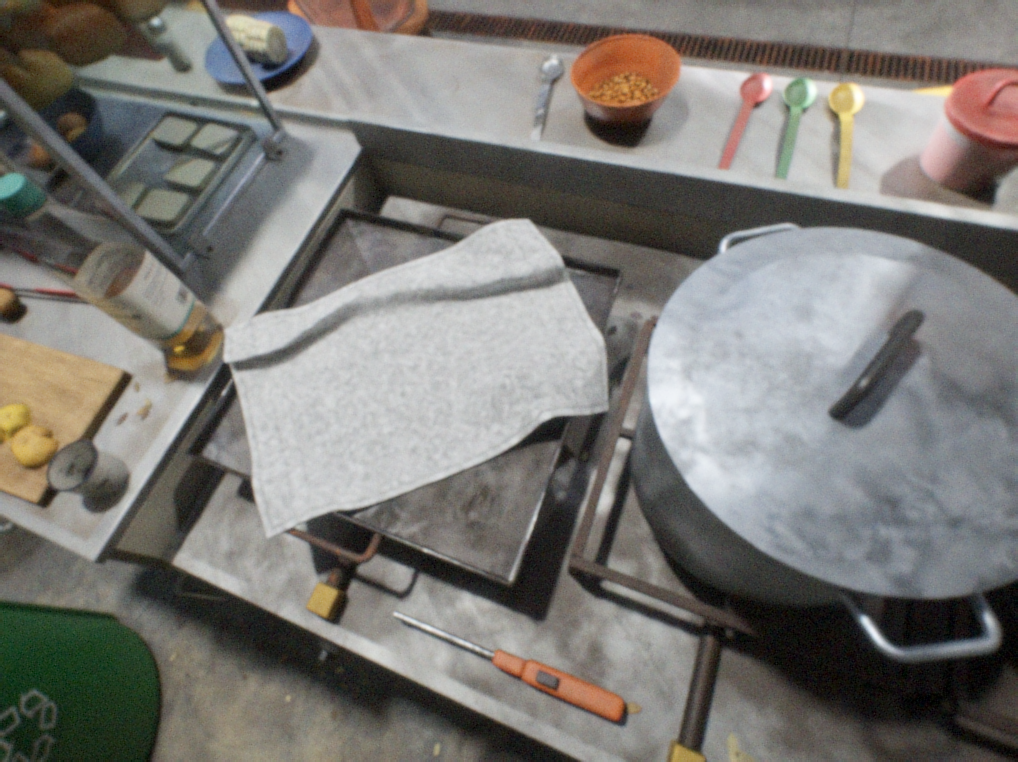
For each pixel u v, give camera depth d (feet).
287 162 2.901
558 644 2.003
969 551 1.075
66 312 2.633
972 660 1.816
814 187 2.158
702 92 2.596
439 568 2.181
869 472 1.142
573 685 1.855
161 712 4.465
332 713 4.283
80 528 2.112
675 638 1.962
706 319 1.371
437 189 2.961
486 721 4.127
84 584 5.042
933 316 1.277
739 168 2.359
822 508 1.135
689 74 2.663
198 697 4.477
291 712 4.335
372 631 2.110
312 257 2.574
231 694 4.453
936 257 1.383
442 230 2.525
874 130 2.351
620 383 2.431
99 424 2.307
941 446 1.142
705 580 1.746
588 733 1.871
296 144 2.956
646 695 1.897
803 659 1.881
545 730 1.891
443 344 2.306
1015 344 1.234
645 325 2.247
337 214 2.663
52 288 2.719
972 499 1.102
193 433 2.332
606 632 2.000
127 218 2.300
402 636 2.088
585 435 2.345
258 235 2.688
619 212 2.608
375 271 2.553
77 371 2.385
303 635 4.581
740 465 1.200
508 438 2.055
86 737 3.727
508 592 2.107
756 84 2.555
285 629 4.622
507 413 2.065
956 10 6.841
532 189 2.690
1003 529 1.081
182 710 4.450
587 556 2.125
